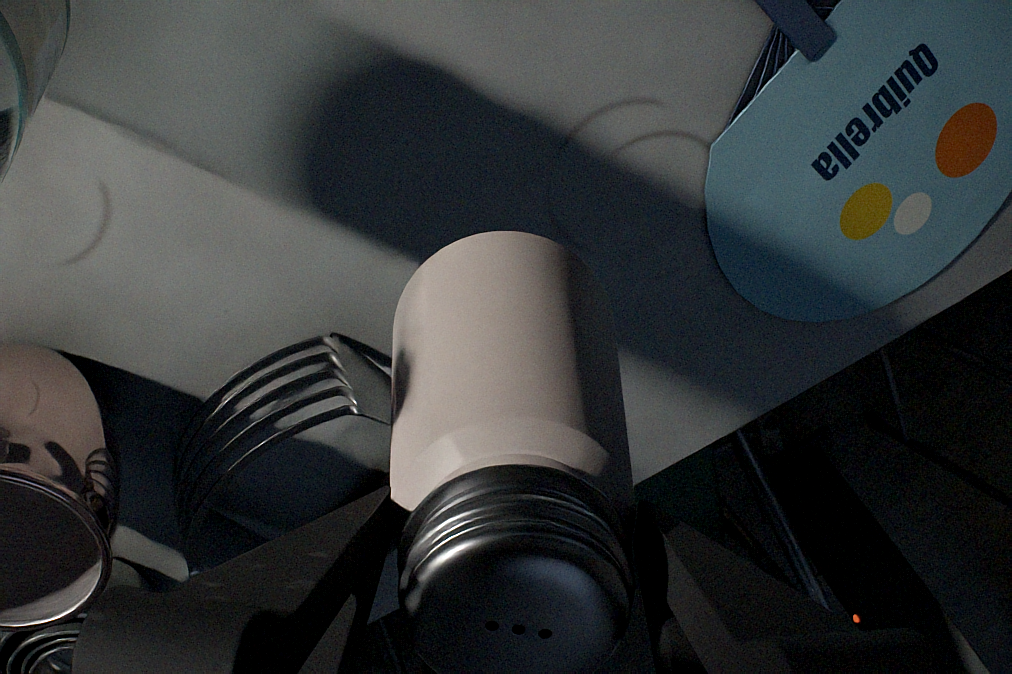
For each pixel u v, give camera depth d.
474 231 0.392
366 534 0.148
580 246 0.413
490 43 0.345
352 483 0.456
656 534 0.152
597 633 0.140
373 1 0.322
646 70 0.371
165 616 0.096
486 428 0.153
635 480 0.518
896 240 0.468
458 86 0.351
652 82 0.375
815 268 0.462
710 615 0.122
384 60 0.337
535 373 0.166
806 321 0.482
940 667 0.094
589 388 0.170
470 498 0.142
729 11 0.365
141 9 0.298
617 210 0.407
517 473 0.144
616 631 0.141
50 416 0.310
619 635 0.142
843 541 1.537
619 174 0.397
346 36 0.327
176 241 0.353
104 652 0.093
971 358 1.238
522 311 0.185
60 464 0.300
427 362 0.179
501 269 0.201
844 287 0.476
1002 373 1.196
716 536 1.016
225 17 0.309
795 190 0.427
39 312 0.351
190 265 0.361
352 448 0.442
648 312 0.448
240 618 0.097
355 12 0.323
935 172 0.448
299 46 0.324
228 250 0.362
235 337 0.387
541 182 0.388
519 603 0.137
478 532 0.134
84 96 0.309
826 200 0.437
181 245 0.355
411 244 0.387
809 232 0.445
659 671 0.146
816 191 0.431
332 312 0.394
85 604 0.323
